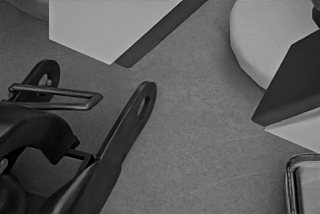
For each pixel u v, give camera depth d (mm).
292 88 73
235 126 348
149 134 351
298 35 346
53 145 298
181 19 60
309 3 356
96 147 350
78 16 65
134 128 335
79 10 63
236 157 339
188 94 361
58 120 294
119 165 333
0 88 376
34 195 301
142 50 70
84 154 315
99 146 350
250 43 350
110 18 62
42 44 389
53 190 340
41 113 281
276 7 358
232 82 362
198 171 337
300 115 72
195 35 381
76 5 62
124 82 369
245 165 336
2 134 258
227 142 344
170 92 363
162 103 360
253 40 350
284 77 77
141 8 57
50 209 294
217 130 348
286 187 319
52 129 292
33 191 340
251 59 346
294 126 74
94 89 369
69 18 66
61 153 309
